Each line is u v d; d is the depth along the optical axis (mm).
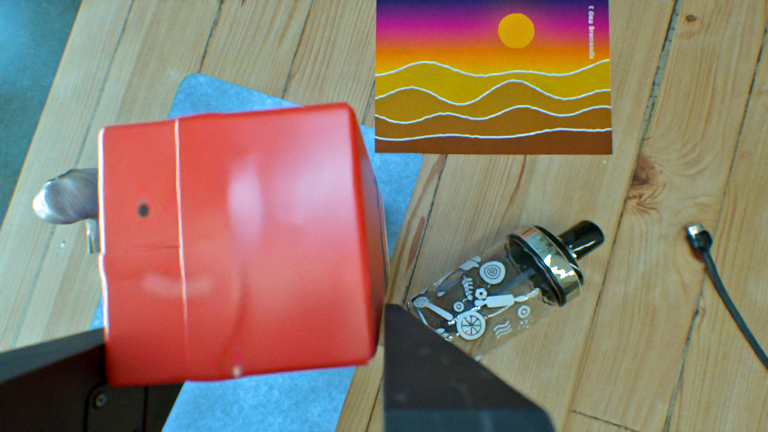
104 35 345
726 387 314
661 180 326
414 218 328
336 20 341
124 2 346
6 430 68
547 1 338
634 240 324
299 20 342
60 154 338
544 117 331
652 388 316
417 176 328
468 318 258
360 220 93
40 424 75
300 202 93
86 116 340
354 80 337
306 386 318
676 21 335
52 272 332
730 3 335
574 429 315
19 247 334
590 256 323
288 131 95
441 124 332
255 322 91
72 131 340
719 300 319
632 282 321
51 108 341
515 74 334
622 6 337
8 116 1243
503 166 330
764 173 325
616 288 321
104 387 92
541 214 327
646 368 317
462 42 337
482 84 334
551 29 336
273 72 339
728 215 323
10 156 1234
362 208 94
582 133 330
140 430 106
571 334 320
